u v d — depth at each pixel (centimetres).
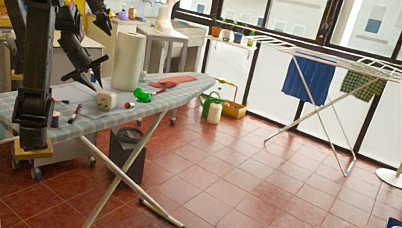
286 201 238.8
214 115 346.3
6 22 213.2
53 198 197.9
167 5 289.5
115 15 345.8
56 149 213.7
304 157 313.4
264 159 294.8
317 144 348.8
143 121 325.2
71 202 197.4
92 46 201.4
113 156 236.7
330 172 293.9
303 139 355.0
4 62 186.3
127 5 369.2
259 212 220.9
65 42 100.3
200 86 160.6
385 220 238.5
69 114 105.3
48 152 79.7
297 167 291.6
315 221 222.6
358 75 292.4
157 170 247.0
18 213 181.6
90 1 119.3
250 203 228.7
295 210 230.4
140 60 133.3
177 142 295.7
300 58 302.4
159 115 159.5
